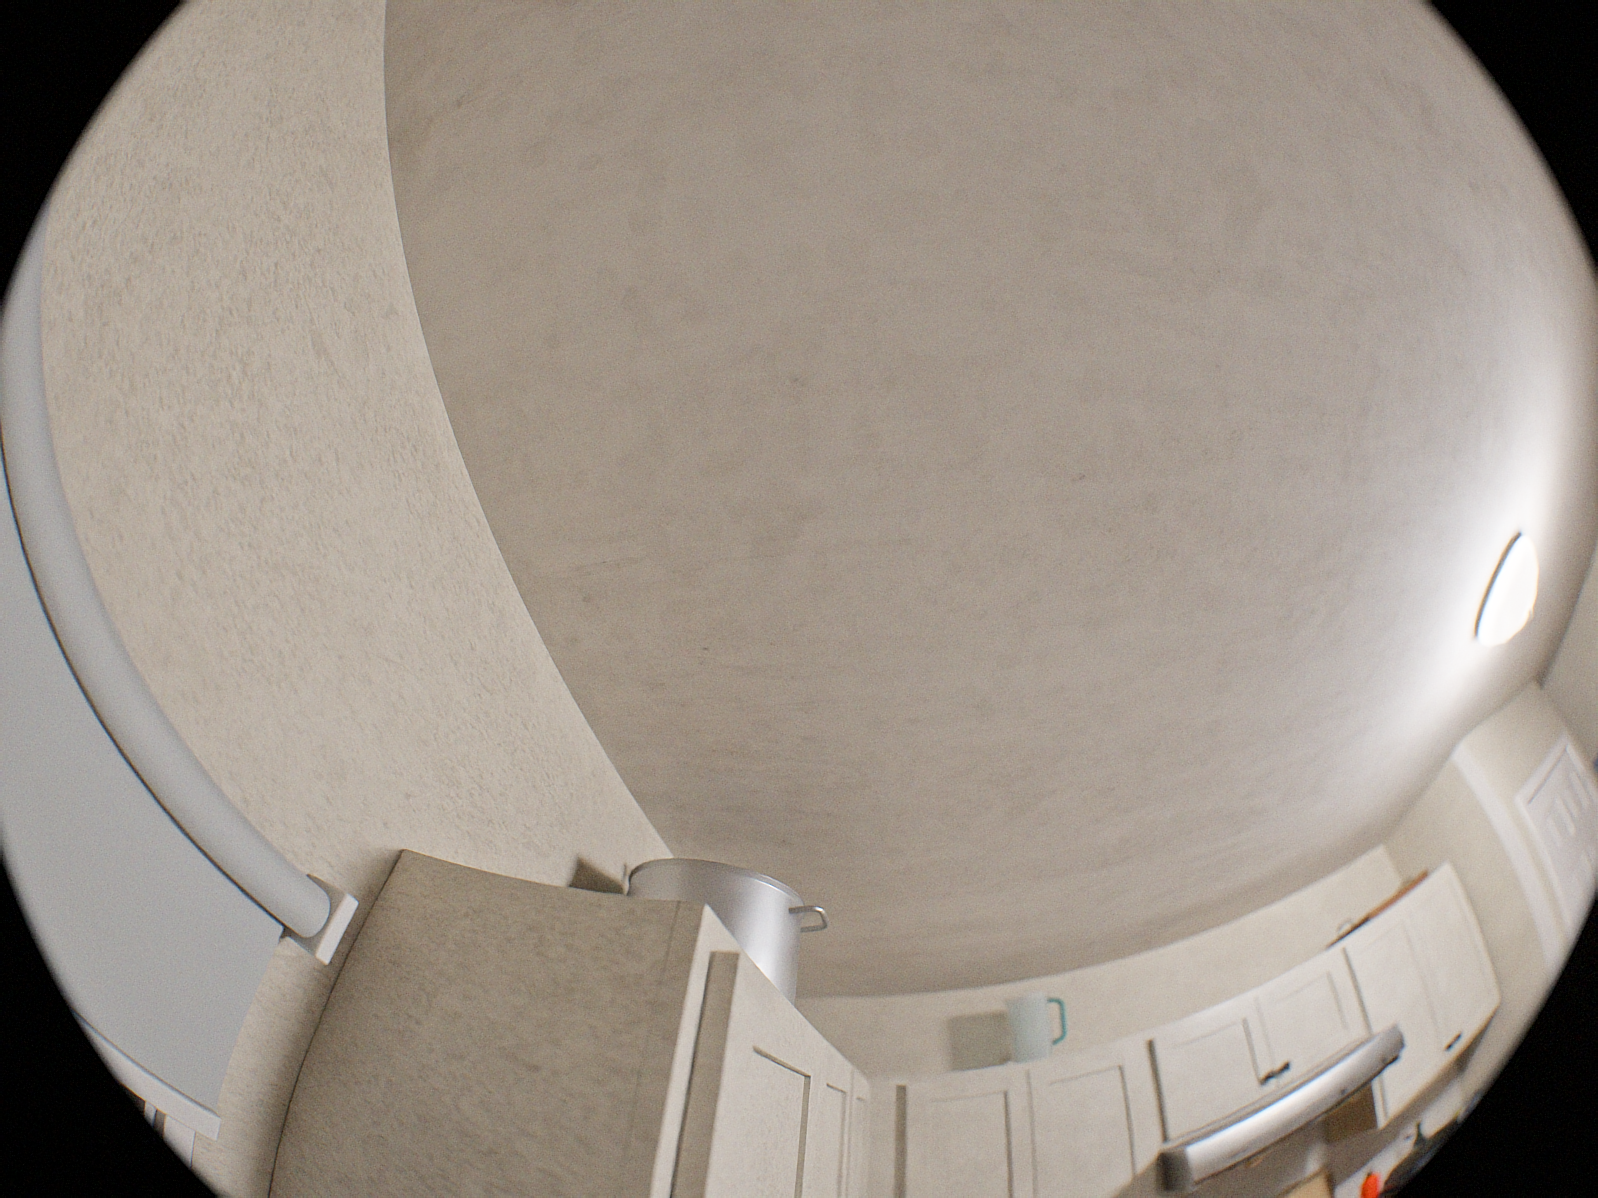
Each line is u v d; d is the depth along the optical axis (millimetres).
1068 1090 745
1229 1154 320
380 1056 156
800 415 439
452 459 459
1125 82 243
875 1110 834
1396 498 390
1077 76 251
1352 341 313
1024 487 457
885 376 416
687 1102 183
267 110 121
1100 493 452
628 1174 126
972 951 1078
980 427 431
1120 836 768
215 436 185
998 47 249
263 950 141
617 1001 222
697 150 320
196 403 163
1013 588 514
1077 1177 511
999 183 319
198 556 176
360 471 336
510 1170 113
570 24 241
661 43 262
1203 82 218
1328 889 1035
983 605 527
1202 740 629
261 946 141
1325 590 477
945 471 456
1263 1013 670
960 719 617
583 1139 142
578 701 650
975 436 436
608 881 636
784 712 627
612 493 489
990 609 529
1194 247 315
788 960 508
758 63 276
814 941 1051
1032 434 430
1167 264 330
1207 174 273
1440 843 672
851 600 535
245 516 218
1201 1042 703
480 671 478
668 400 438
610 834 672
